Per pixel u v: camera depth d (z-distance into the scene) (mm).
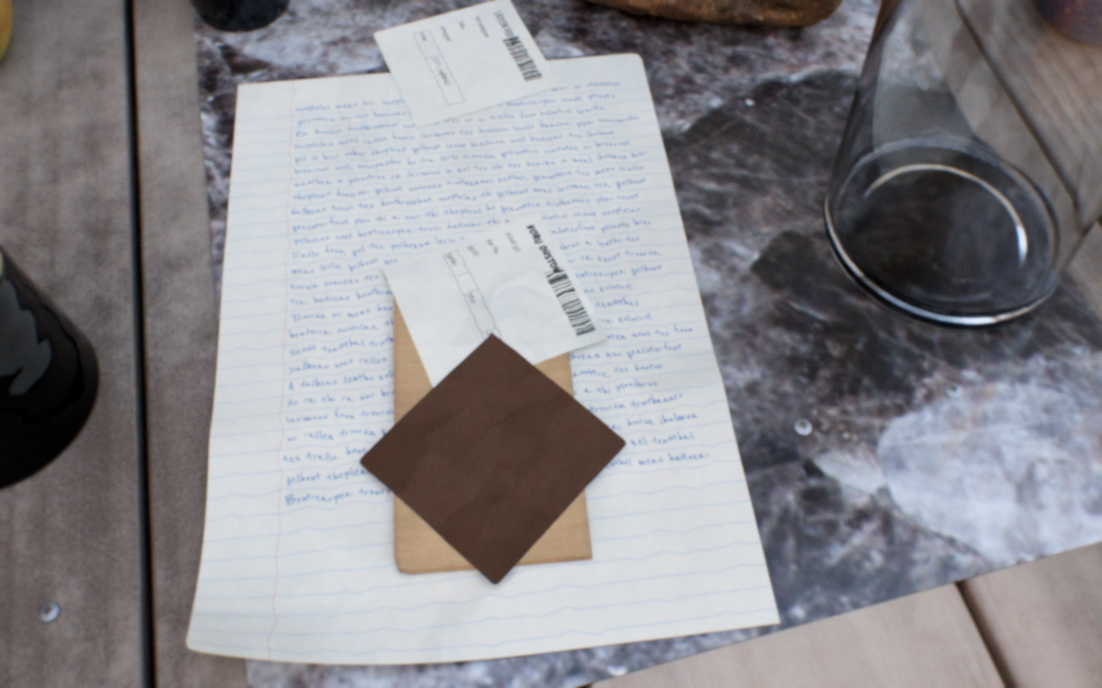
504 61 552
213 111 530
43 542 398
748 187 505
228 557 393
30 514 405
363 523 402
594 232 486
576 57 557
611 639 378
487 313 455
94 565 393
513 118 529
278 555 395
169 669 372
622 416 431
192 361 446
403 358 441
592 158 513
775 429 430
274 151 514
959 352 453
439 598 386
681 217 494
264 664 372
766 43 565
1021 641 382
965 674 375
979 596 392
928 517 408
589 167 510
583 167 510
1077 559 400
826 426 431
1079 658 378
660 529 403
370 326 455
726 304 465
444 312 455
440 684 369
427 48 558
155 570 394
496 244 480
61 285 467
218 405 430
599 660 375
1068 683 373
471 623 381
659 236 486
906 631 383
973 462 422
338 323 456
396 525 397
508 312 455
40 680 369
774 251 483
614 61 554
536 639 378
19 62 550
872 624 385
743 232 489
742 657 377
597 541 400
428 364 440
